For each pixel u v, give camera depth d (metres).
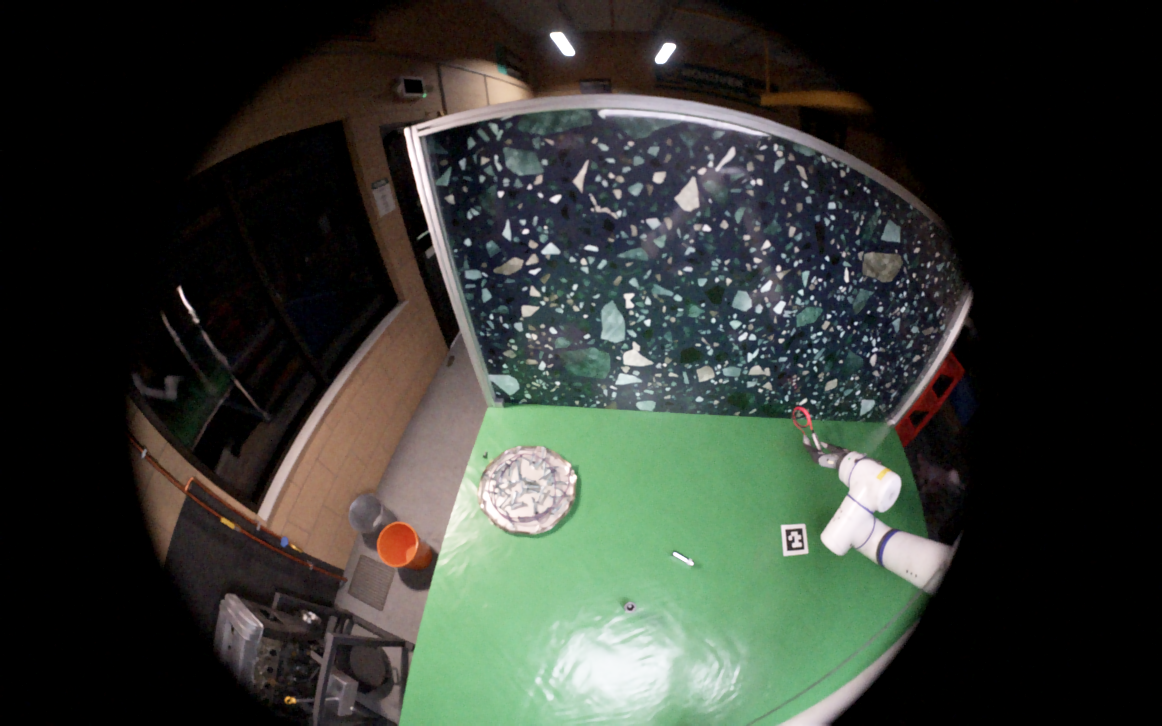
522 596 0.684
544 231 0.641
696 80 3.174
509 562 0.750
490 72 2.347
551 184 0.554
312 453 1.343
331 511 1.456
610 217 0.592
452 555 0.767
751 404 0.941
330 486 1.469
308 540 1.238
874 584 0.463
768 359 0.788
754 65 2.417
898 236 0.359
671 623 0.593
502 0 1.447
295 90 0.563
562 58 3.342
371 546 1.617
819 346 0.702
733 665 0.473
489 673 0.537
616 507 0.835
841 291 0.555
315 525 1.312
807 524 0.687
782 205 0.463
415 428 2.259
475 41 1.767
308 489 1.294
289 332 1.210
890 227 0.358
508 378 1.037
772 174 0.420
